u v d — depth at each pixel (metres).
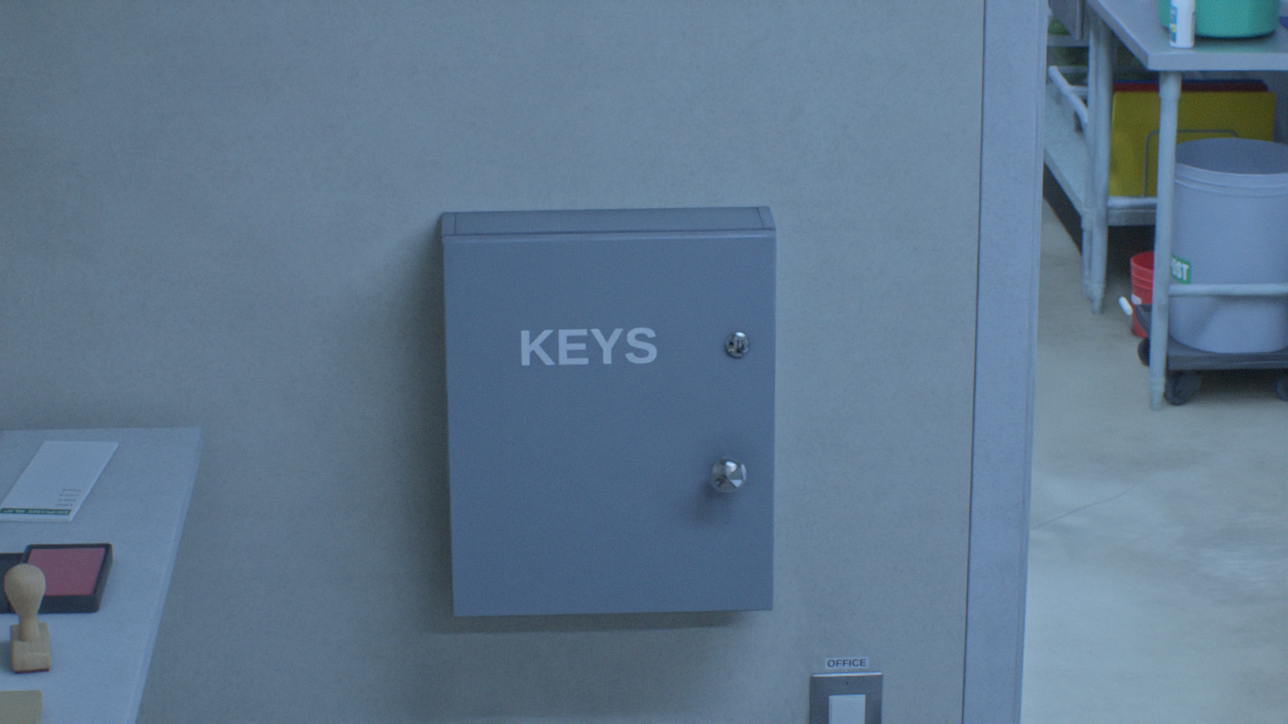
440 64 2.731
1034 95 2.772
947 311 2.829
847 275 2.813
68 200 2.752
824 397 2.850
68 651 2.312
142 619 2.371
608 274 2.705
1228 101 8.191
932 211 2.798
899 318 2.829
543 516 2.774
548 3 2.718
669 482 2.770
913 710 2.957
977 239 2.809
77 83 2.718
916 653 2.938
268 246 2.776
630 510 2.777
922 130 2.773
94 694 2.238
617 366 2.733
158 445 2.747
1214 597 6.318
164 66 2.718
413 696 2.925
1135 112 8.192
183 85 2.724
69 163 2.741
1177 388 7.432
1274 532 6.660
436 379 2.825
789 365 2.838
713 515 2.783
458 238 2.694
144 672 2.307
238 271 2.782
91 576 2.417
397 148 2.753
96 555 2.460
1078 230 8.924
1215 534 6.652
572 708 2.937
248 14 2.707
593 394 2.740
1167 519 6.740
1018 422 2.871
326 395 2.824
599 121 2.755
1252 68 7.111
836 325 2.828
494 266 2.697
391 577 2.885
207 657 2.901
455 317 2.710
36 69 2.712
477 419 2.742
